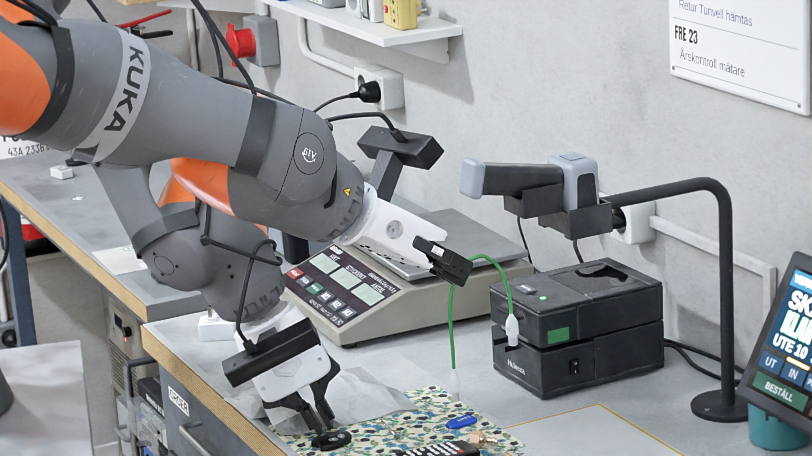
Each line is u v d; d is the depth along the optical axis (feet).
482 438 8.121
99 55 6.052
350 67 12.249
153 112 6.170
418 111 11.441
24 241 14.178
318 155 6.450
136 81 6.127
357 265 9.841
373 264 9.801
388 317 9.378
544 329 8.488
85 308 15.061
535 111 10.116
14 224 13.375
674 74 8.773
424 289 9.422
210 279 7.835
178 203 7.806
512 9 10.135
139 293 10.394
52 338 15.000
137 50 6.182
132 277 10.667
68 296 14.973
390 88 11.527
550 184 7.634
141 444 13.283
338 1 11.419
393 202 11.749
